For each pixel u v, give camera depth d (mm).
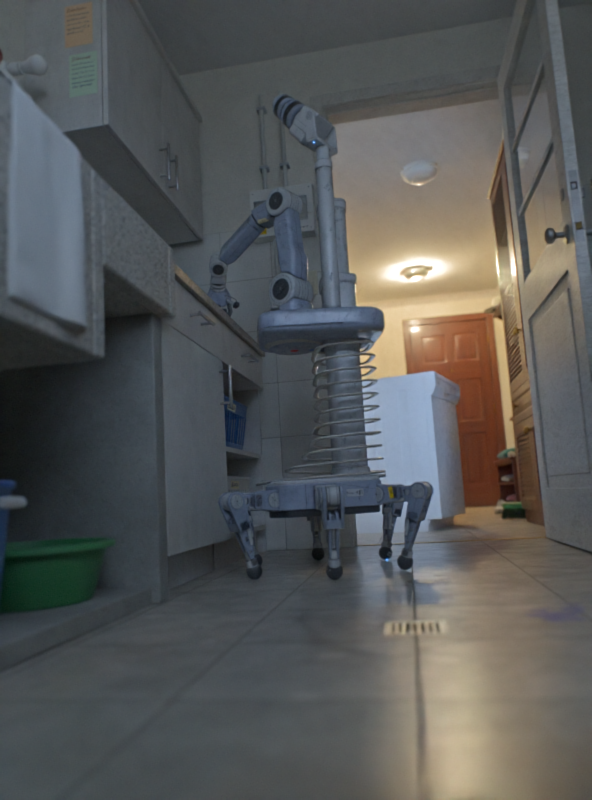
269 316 1978
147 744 653
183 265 3147
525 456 3700
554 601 1298
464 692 760
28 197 1033
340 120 3224
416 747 607
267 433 2966
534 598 1344
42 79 2171
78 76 2145
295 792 529
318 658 956
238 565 2345
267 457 2952
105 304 1567
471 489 7042
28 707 799
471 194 4813
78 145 2216
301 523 2887
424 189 4689
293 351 2170
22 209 1015
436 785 527
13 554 1254
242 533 1880
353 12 2917
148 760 613
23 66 2016
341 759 590
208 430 2083
